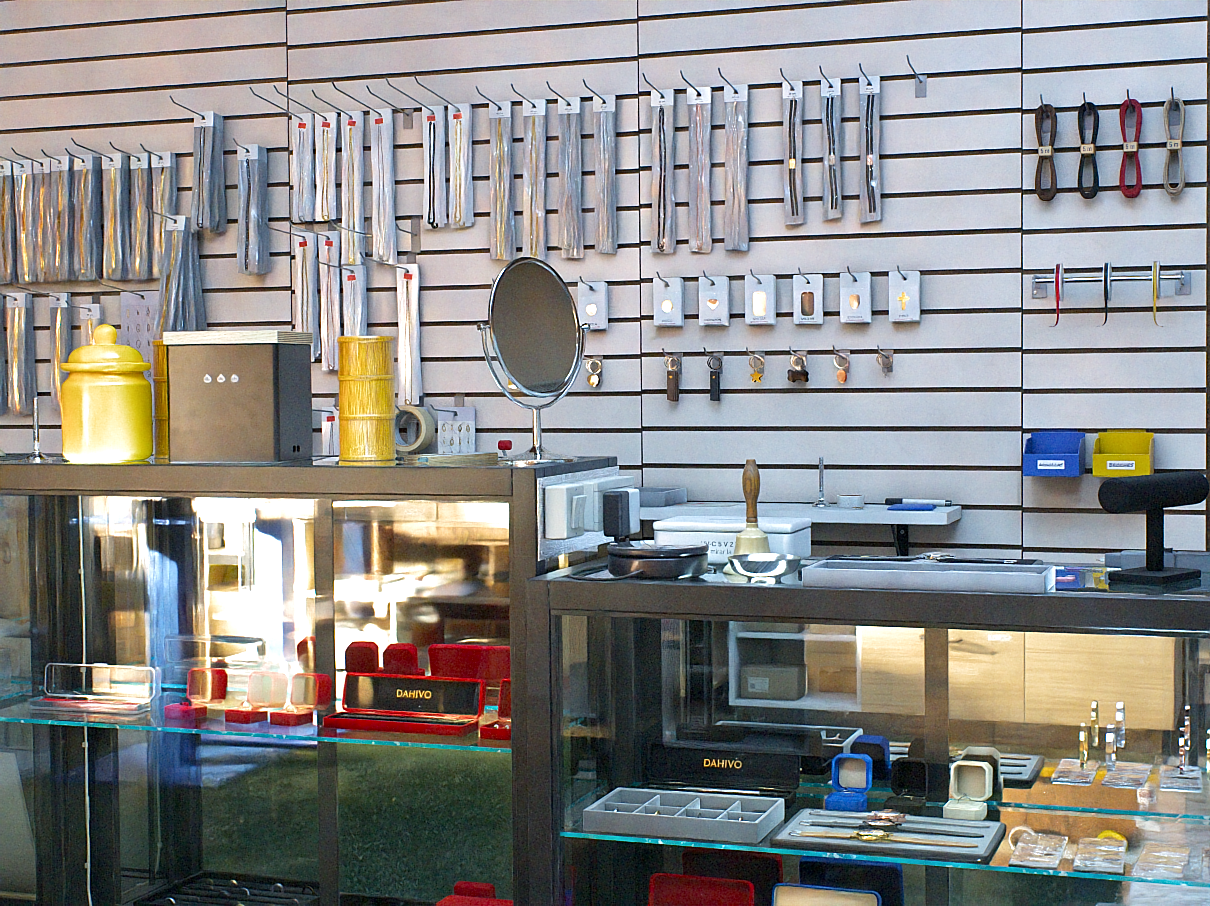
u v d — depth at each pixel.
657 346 3.963
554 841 2.550
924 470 3.784
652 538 3.997
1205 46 3.570
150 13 4.343
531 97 4.035
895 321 3.768
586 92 3.993
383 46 4.147
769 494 3.894
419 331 4.134
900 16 3.762
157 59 4.342
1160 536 2.460
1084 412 3.674
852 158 3.819
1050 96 3.670
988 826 2.531
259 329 4.282
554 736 2.543
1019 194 3.698
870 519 3.643
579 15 3.991
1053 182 3.633
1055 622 2.309
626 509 2.730
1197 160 3.584
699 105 3.886
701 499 3.944
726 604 2.449
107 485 2.819
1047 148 3.631
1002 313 3.719
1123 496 2.377
